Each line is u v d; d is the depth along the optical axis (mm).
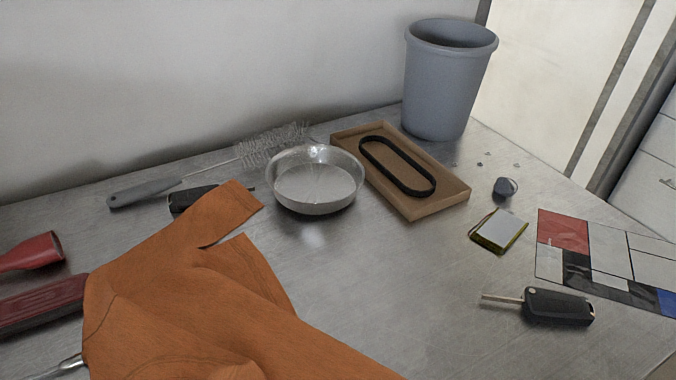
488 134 823
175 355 439
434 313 505
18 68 553
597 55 1801
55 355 448
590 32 1798
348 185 667
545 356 466
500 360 461
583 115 1934
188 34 636
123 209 626
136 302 488
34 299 477
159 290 512
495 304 518
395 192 672
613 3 1687
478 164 739
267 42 705
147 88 651
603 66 1793
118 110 648
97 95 621
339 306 508
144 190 631
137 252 560
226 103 732
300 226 611
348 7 743
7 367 436
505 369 453
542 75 2052
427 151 770
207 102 714
